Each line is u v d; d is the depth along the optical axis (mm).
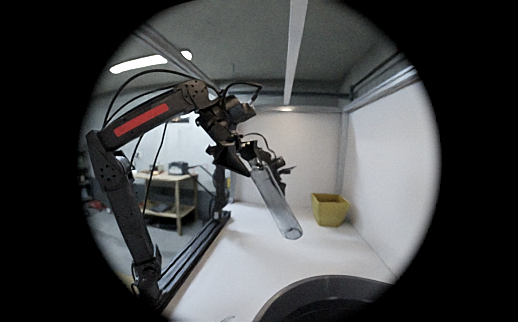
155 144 2651
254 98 336
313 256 661
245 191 1309
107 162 275
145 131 330
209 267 574
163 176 2209
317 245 744
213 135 374
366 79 1452
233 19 1138
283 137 1226
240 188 1313
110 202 296
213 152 316
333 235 834
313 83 2267
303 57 1681
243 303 429
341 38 1275
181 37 1346
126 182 308
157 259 358
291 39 422
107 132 282
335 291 267
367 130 841
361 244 739
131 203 319
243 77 2318
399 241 524
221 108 384
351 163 1034
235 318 377
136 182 2778
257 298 450
